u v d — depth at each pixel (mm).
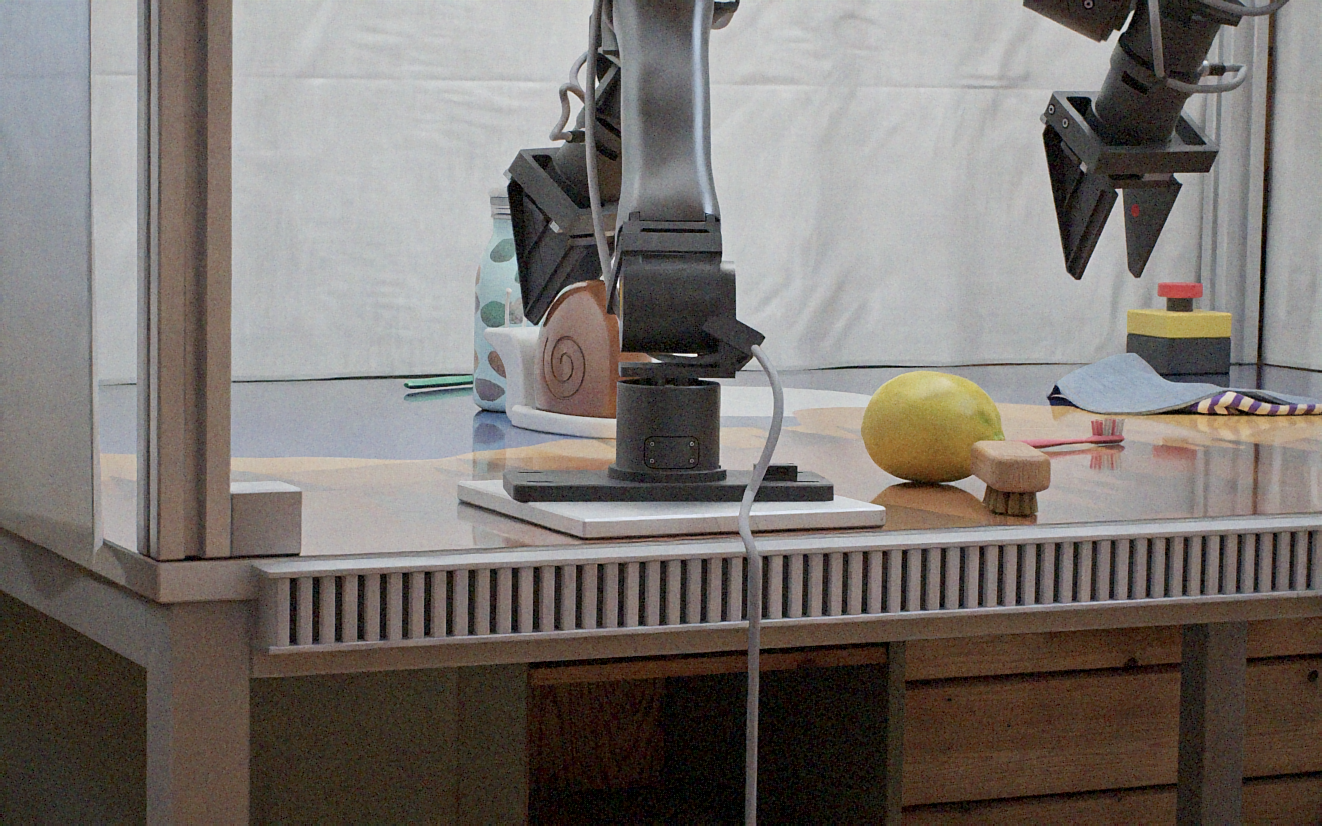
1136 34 2362
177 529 1857
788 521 2020
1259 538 2109
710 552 1954
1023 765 3979
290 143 2930
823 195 3139
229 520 1869
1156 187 2415
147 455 1872
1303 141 3246
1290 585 2122
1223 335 3167
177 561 1861
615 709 3724
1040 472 2100
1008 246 3238
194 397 1863
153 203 1842
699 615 1956
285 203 2934
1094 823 4028
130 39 2866
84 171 1933
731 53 3103
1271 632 4107
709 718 3657
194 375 1861
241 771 1896
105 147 2856
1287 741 4133
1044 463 2101
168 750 1881
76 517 1967
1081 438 2517
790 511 2021
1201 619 2143
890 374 3105
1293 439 2594
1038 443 2480
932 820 3935
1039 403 2850
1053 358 3263
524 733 3137
